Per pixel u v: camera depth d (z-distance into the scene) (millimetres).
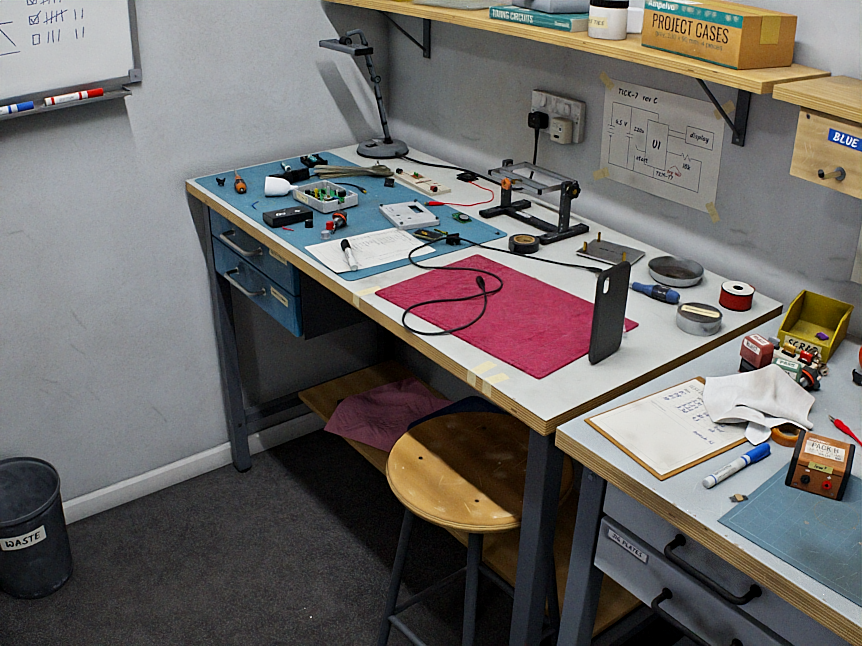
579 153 1795
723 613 997
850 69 1242
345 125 2263
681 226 1626
